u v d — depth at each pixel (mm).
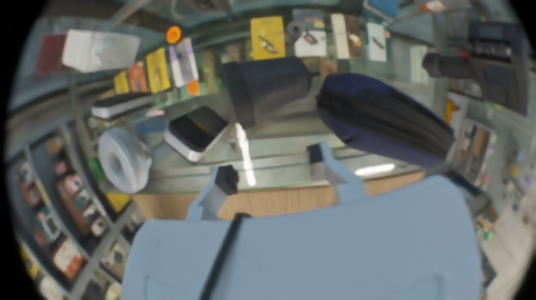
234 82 131
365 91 133
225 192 110
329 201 462
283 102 164
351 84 143
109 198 761
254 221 66
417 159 162
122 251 792
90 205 563
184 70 233
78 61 87
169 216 499
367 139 153
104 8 171
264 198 452
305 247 52
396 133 144
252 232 62
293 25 180
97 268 421
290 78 152
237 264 54
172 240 68
